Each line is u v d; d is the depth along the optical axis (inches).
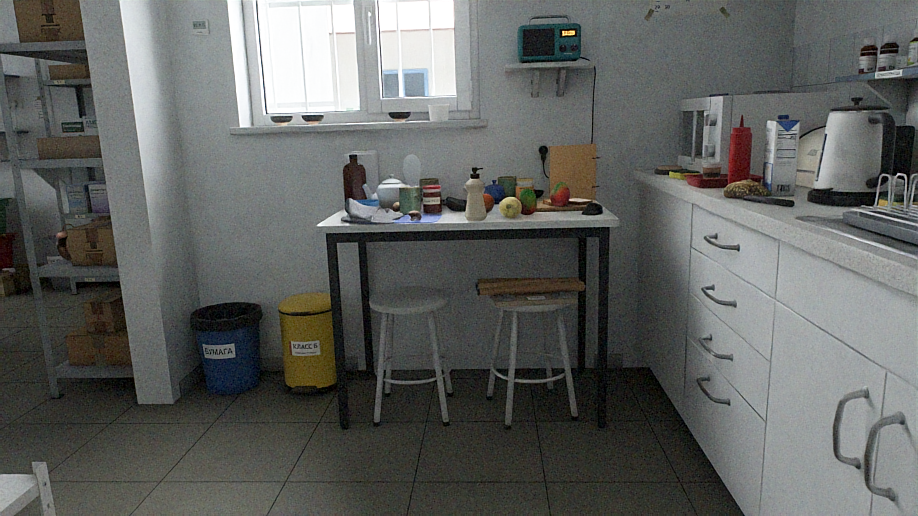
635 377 106.08
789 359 52.38
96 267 100.98
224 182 107.30
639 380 104.83
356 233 85.37
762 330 57.52
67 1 93.70
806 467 49.87
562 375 90.57
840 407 41.83
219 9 101.47
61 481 80.12
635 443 84.82
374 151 100.82
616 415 92.89
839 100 77.97
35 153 180.56
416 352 111.87
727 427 66.69
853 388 43.11
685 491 73.71
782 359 53.65
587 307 108.56
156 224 97.93
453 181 105.26
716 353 65.68
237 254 109.83
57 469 83.00
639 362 110.12
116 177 94.40
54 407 101.79
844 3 83.87
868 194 56.75
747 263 60.60
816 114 78.40
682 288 81.55
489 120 102.90
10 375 115.91
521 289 89.40
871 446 38.40
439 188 91.85
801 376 50.38
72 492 77.59
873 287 40.62
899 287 36.15
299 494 75.62
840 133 57.44
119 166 94.03
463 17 104.58
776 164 64.96
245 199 107.73
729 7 97.50
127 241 96.39
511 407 89.52
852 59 82.11
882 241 41.64
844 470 44.43
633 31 98.94
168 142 102.09
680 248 82.07
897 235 42.92
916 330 36.57
